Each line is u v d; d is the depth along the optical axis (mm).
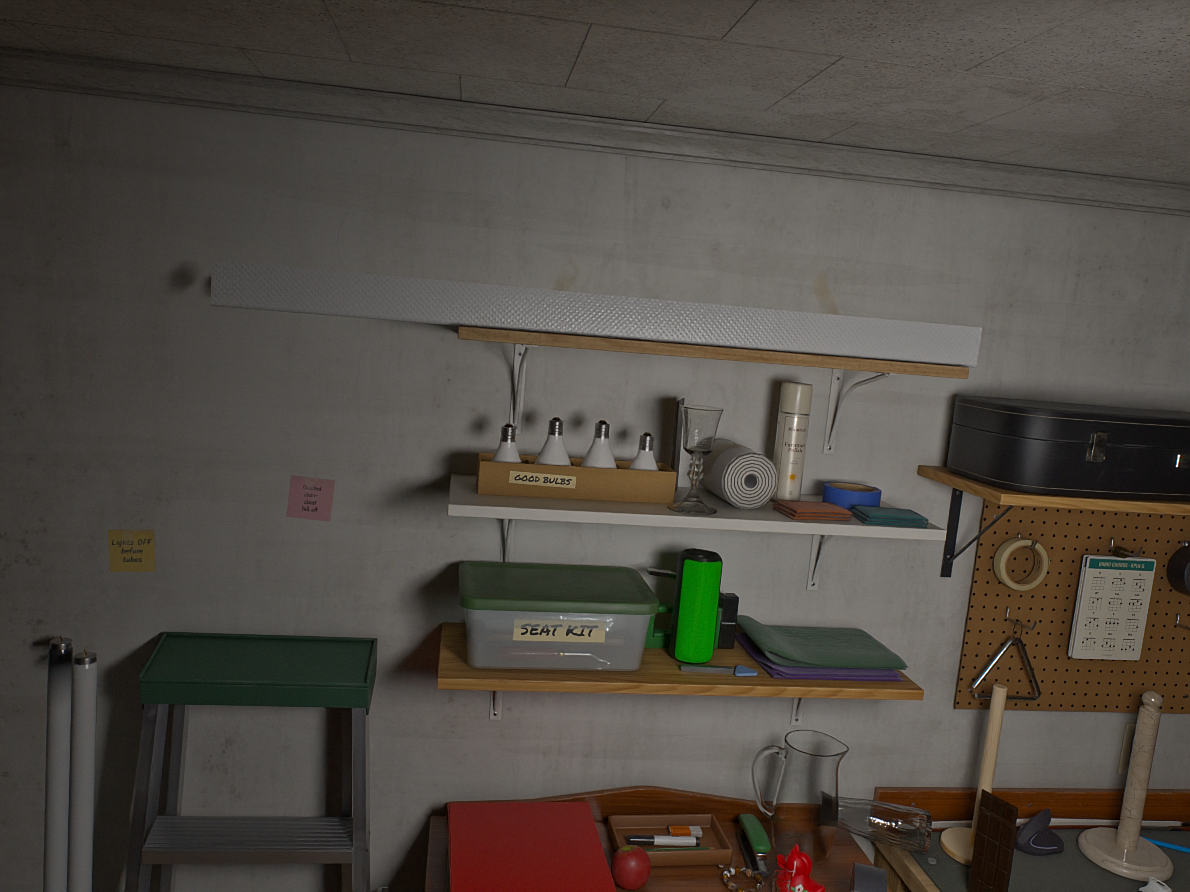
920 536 1514
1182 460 1553
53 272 1521
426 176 1577
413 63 1322
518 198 1604
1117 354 1805
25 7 1204
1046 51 1045
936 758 1890
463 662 1513
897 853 1768
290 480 1625
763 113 1446
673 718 1797
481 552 1693
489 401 1652
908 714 1866
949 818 1893
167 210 1530
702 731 1809
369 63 1344
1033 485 1519
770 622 1793
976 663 1843
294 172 1548
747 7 983
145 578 1618
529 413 1665
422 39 1200
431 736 1735
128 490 1591
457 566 1691
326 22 1161
